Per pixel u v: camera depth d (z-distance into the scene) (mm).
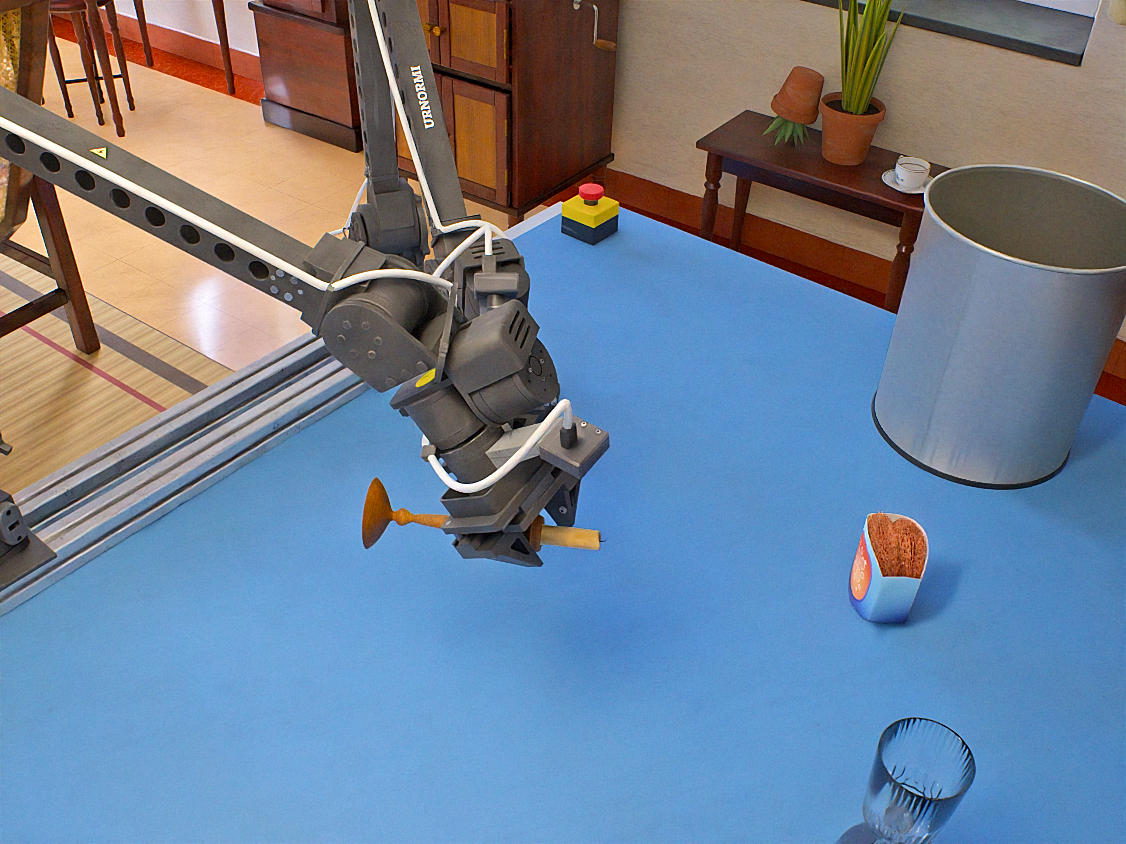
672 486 1246
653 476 1259
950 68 2652
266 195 3467
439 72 3176
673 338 1492
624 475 1259
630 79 3238
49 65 4388
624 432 1323
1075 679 1034
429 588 1109
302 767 935
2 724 957
